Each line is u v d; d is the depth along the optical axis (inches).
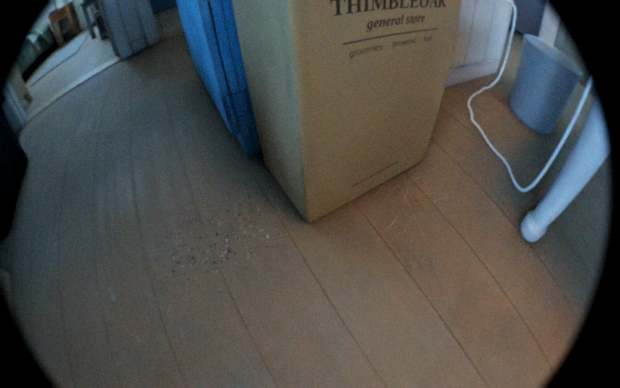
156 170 25.58
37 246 20.62
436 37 13.82
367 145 17.91
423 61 14.83
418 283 17.43
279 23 10.28
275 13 10.11
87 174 26.49
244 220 21.50
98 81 43.46
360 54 12.35
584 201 19.20
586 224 17.53
